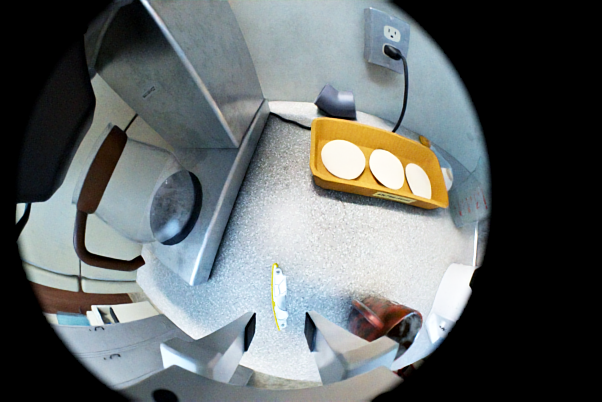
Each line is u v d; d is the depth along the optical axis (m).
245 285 0.182
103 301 0.700
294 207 0.207
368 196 0.173
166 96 0.127
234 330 0.052
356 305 0.087
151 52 0.059
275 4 0.068
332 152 0.197
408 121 0.159
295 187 0.219
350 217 0.174
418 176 0.123
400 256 0.117
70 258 0.088
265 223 0.212
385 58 0.068
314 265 0.166
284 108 0.302
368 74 0.139
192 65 0.087
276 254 0.189
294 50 0.169
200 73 0.100
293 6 0.065
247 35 0.155
